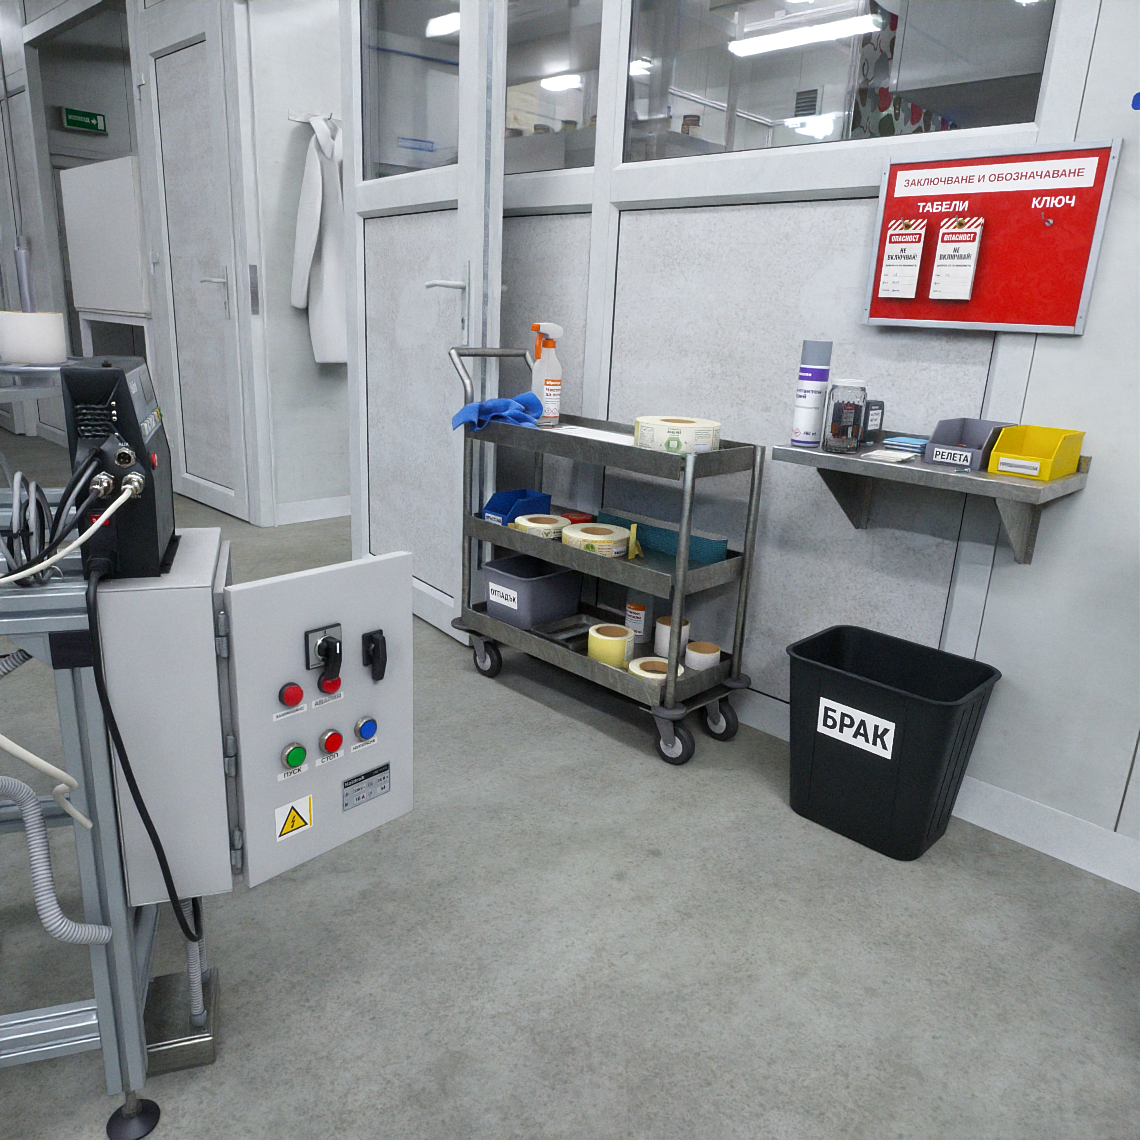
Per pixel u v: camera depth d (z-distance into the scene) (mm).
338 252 3733
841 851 1731
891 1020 1314
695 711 2315
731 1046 1252
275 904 1497
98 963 995
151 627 917
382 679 1112
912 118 2691
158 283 4212
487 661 2439
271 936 1421
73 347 7630
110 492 901
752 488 2007
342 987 1323
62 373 857
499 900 1536
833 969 1412
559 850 1687
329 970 1356
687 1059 1226
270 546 3647
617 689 2045
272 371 3818
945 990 1379
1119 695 1628
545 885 1582
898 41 1817
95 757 929
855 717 1687
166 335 4249
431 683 2404
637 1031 1270
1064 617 1671
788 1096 1176
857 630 1929
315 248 3761
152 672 931
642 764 2027
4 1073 1150
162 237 4095
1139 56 1444
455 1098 1147
